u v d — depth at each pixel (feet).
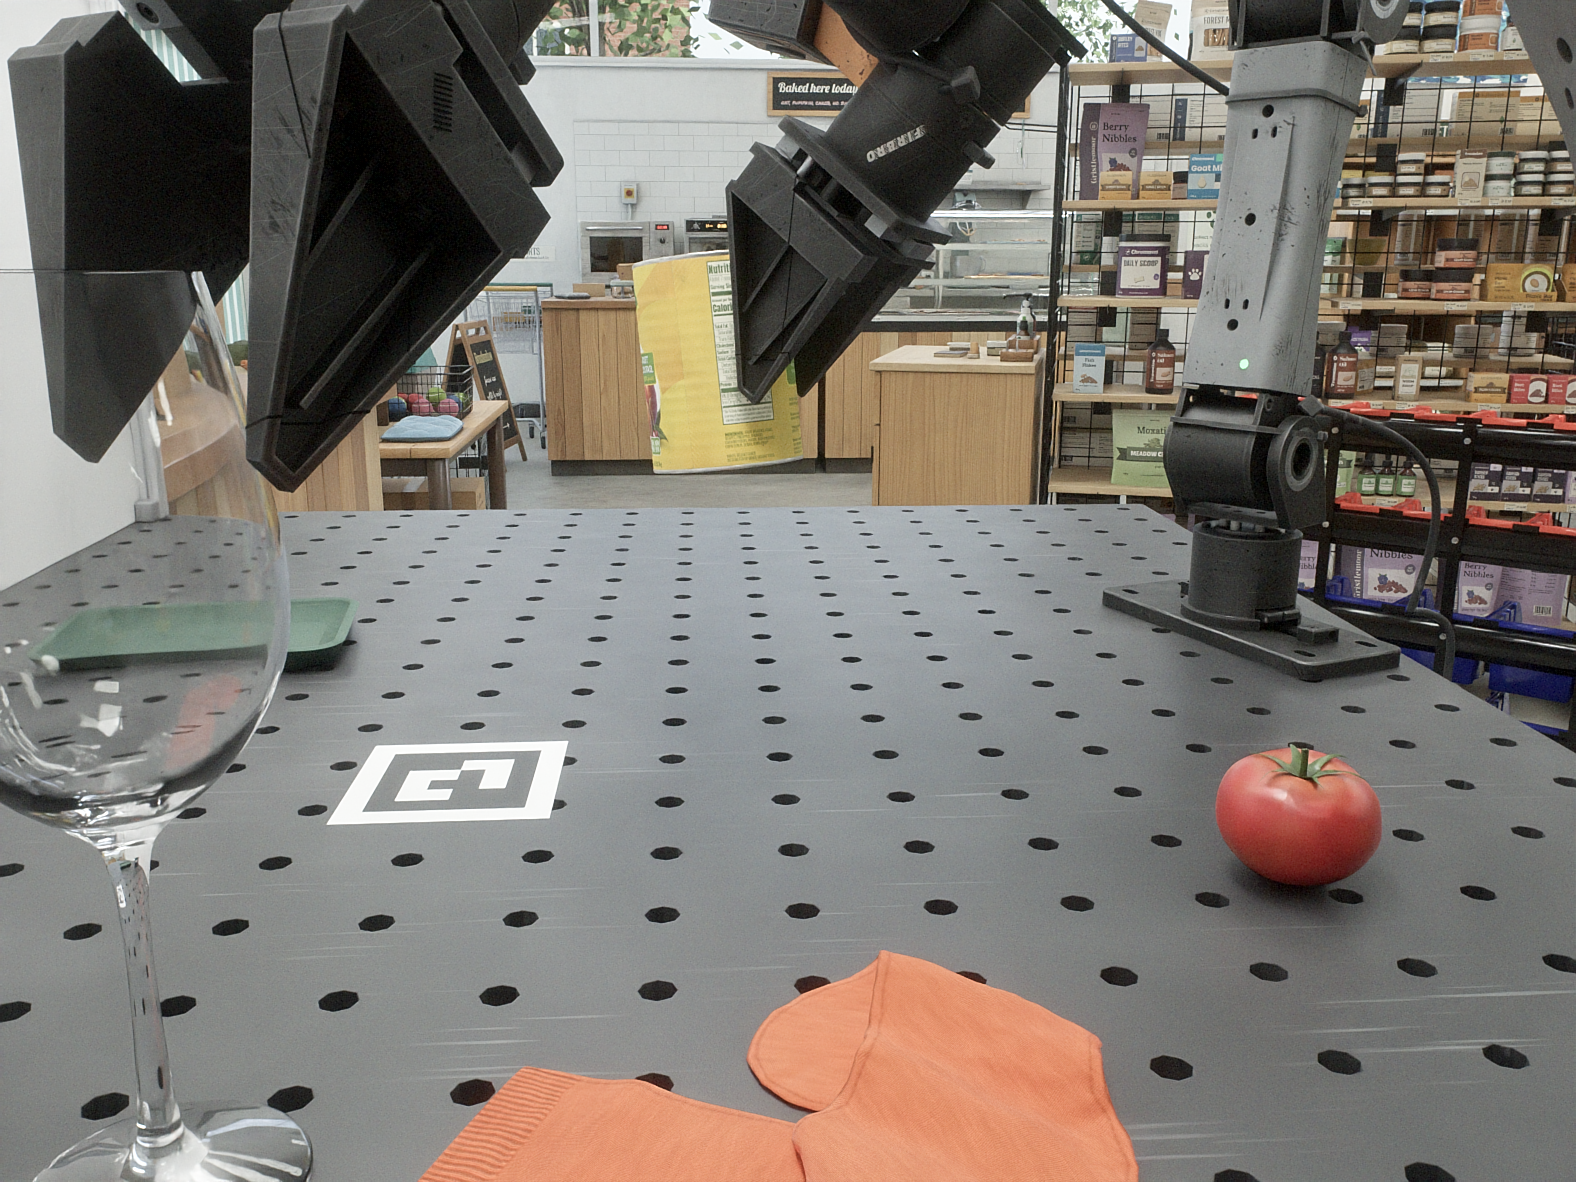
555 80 29.345
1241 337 2.540
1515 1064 1.325
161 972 1.457
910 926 1.558
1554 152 10.234
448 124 0.960
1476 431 8.092
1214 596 2.682
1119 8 2.564
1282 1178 1.137
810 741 2.146
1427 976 1.486
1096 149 11.384
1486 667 8.764
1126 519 3.935
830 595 3.082
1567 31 1.106
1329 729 2.206
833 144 1.982
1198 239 31.155
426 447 12.464
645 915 1.586
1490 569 11.052
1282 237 2.499
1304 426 2.536
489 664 2.541
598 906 1.604
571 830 1.814
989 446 11.556
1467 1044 1.331
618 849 1.757
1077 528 3.805
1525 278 10.519
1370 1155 1.167
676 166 29.926
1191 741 2.150
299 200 0.901
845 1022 1.347
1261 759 1.668
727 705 2.315
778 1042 1.316
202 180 1.144
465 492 15.294
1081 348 11.318
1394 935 1.542
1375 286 11.566
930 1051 1.285
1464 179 10.369
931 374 11.521
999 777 2.001
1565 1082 1.271
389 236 1.020
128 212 1.092
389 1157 1.161
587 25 41.671
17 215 3.210
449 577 3.217
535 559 3.407
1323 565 8.807
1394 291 25.084
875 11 1.781
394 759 2.063
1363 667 2.499
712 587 3.127
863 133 1.950
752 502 20.607
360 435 7.704
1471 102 11.296
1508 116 11.269
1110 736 2.171
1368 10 2.411
